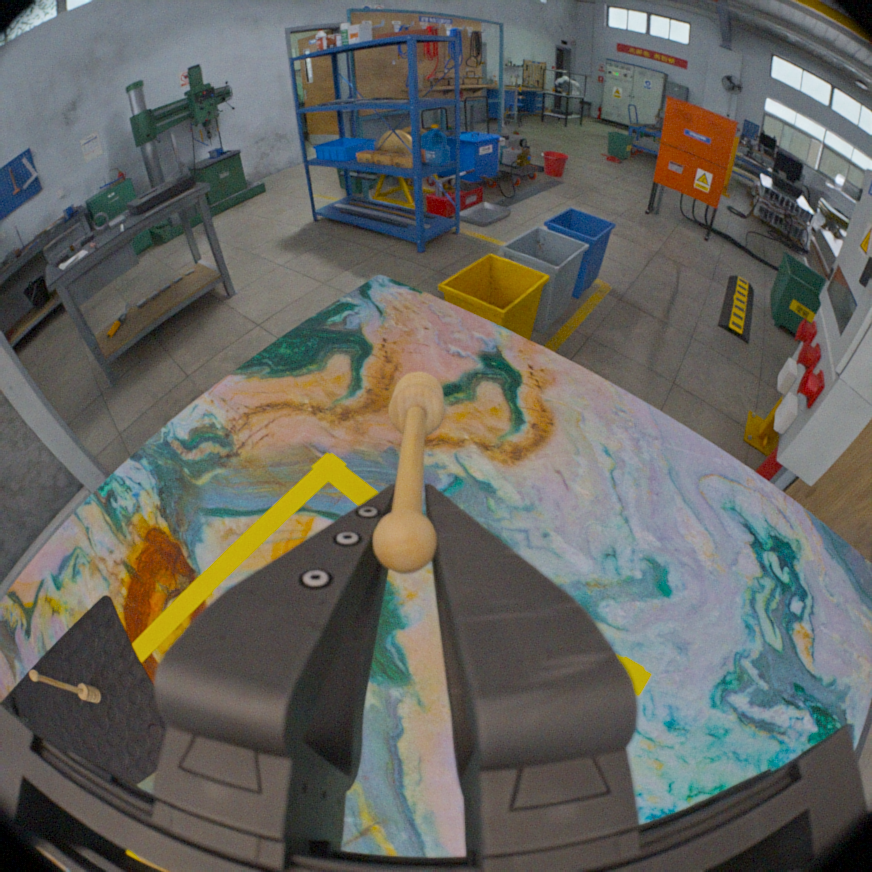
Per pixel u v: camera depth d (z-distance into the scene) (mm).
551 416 515
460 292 1496
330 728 65
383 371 572
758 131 5569
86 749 221
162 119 2526
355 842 218
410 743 288
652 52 5886
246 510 439
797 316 1970
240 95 3236
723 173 2443
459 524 84
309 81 4830
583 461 471
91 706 261
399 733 294
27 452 368
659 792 227
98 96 1894
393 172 2229
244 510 439
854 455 738
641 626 344
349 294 699
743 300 2277
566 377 558
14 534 370
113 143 2433
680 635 332
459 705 68
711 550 386
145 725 265
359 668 73
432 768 272
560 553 402
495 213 3026
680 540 399
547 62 6764
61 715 238
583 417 513
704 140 2348
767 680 275
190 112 2696
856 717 189
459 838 223
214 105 2749
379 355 593
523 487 453
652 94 6579
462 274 1600
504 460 476
